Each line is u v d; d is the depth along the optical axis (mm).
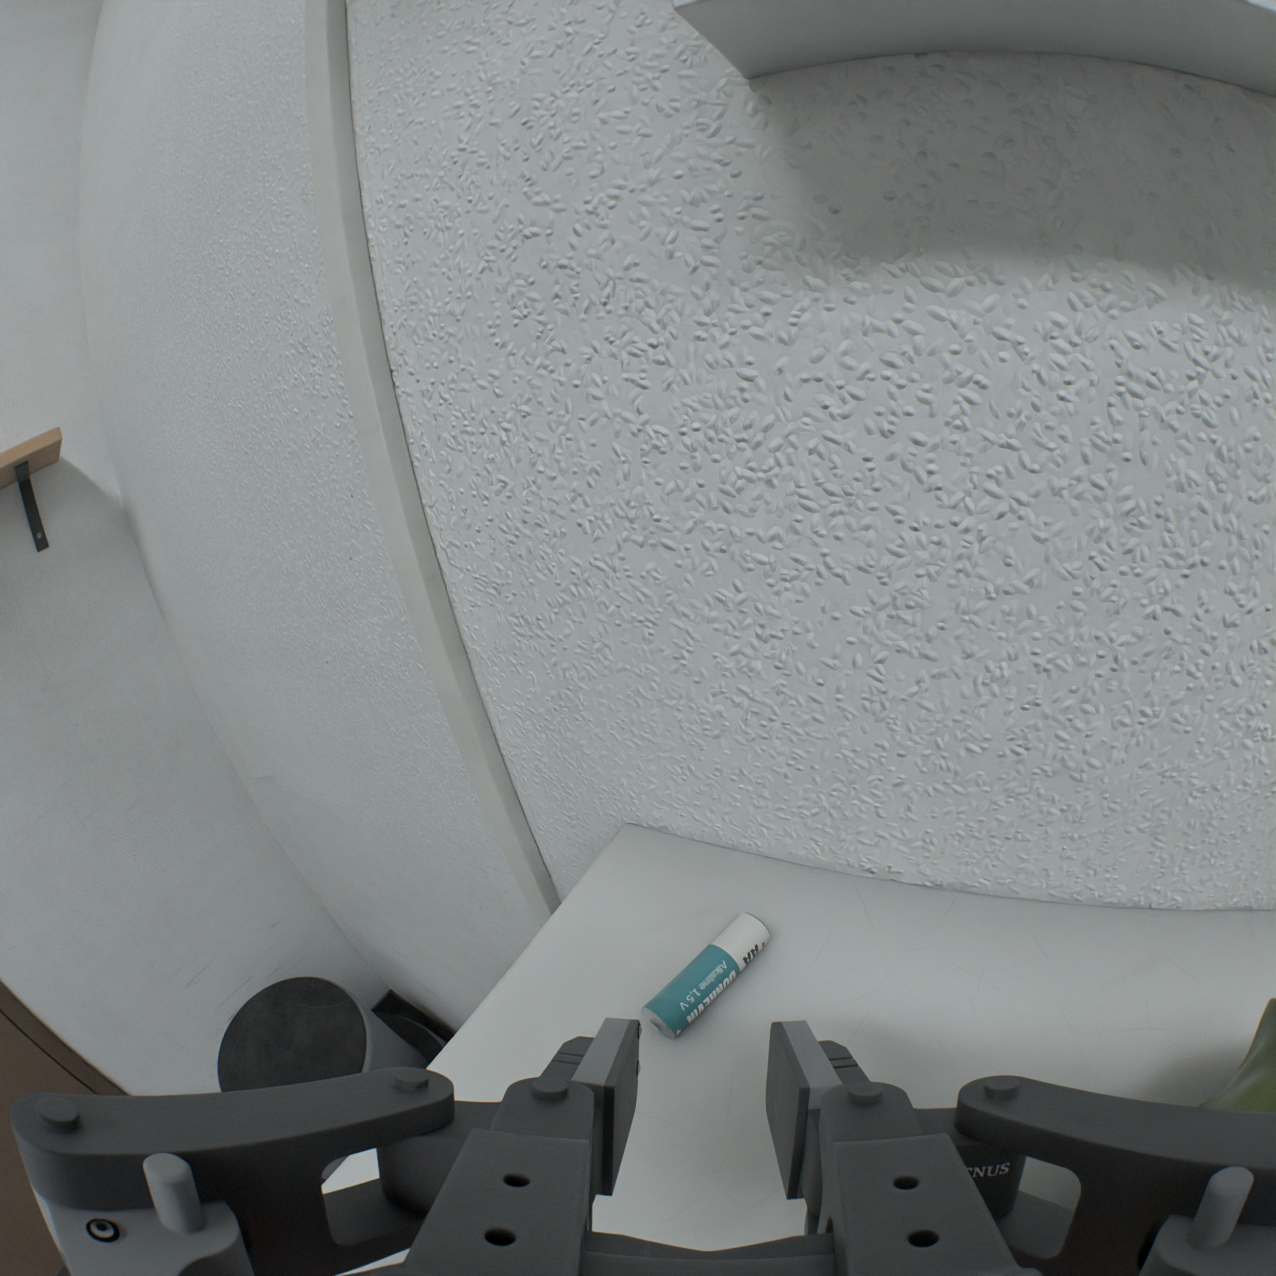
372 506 243
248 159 180
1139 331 86
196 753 676
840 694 173
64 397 430
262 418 263
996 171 85
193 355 281
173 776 639
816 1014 152
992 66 70
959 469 126
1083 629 125
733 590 175
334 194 157
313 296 202
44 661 454
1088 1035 112
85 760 508
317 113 140
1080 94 63
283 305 214
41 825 432
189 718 667
